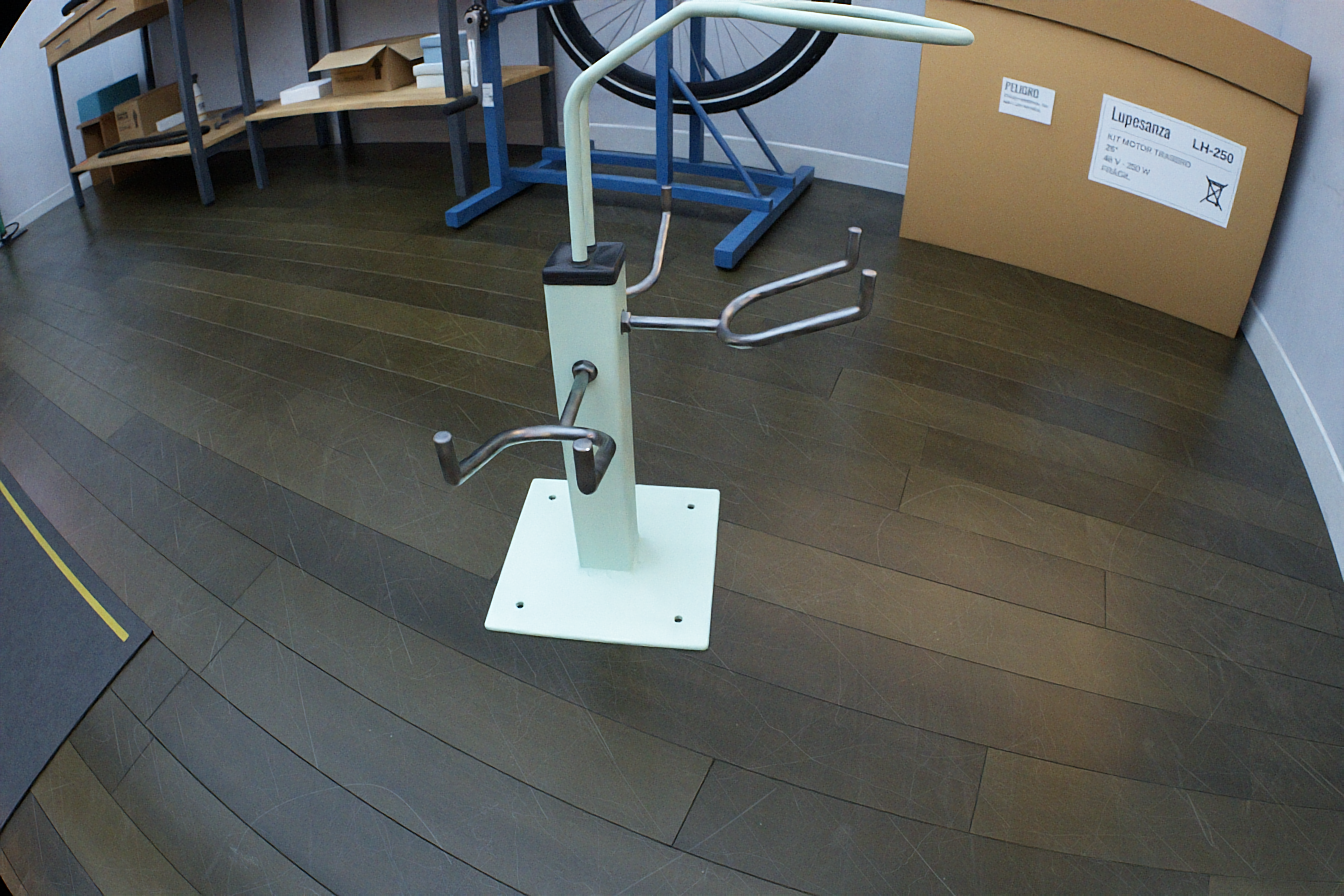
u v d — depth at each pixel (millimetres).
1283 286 946
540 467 783
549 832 471
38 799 396
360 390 901
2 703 459
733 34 1430
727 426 841
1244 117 840
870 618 628
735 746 532
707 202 1297
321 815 460
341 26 1757
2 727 437
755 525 719
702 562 674
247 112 1568
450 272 1173
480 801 487
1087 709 538
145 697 515
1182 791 459
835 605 641
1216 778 460
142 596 609
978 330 1035
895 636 612
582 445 345
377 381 916
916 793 493
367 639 598
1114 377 951
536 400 879
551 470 780
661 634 610
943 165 1181
